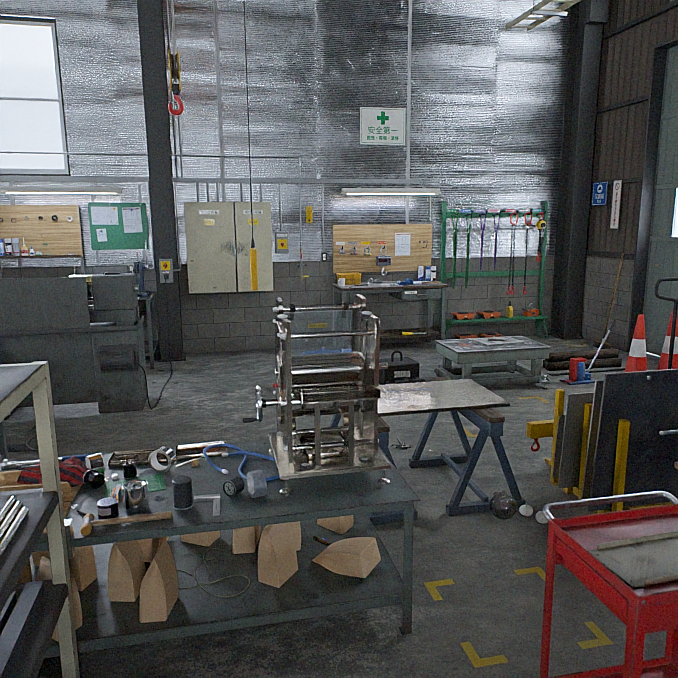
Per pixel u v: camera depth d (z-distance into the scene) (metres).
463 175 8.406
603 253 8.322
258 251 7.788
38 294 5.235
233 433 5.021
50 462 2.004
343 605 2.498
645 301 7.844
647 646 2.504
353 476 2.681
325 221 8.108
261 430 5.087
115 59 7.209
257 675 2.358
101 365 5.289
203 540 2.929
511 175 8.558
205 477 2.684
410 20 7.863
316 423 2.516
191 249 7.603
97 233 7.504
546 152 8.608
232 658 2.450
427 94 8.088
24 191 6.827
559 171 8.705
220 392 6.218
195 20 7.317
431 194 8.357
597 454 3.367
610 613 2.712
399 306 8.560
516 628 2.616
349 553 2.647
